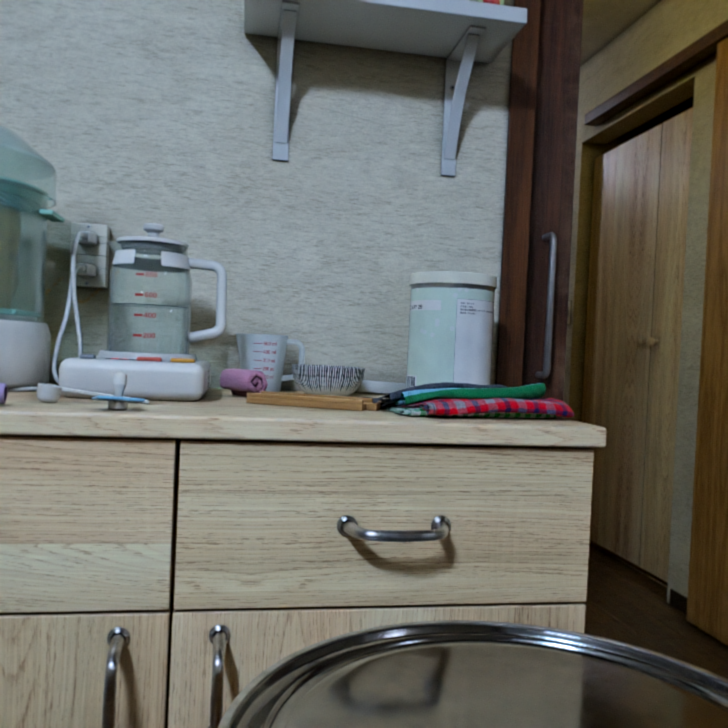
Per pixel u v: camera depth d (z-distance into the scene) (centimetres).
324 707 50.8
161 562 67.3
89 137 106.3
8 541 64.8
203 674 68.2
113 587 66.5
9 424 63.8
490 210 117.7
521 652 61.8
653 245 302.3
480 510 72.7
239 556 68.5
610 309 335.3
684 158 283.4
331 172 112.9
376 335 114.8
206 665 68.3
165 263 90.5
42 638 65.6
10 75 104.2
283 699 51.8
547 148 123.7
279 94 107.8
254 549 68.8
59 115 105.5
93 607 66.3
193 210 109.3
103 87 106.5
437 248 116.2
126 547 66.7
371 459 70.6
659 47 292.3
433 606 72.6
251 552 68.7
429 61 115.2
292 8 100.1
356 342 114.3
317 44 111.9
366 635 64.2
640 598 275.0
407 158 115.0
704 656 222.8
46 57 105.0
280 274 111.9
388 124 114.3
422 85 115.1
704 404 246.3
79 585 66.0
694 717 51.7
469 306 99.7
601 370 341.2
